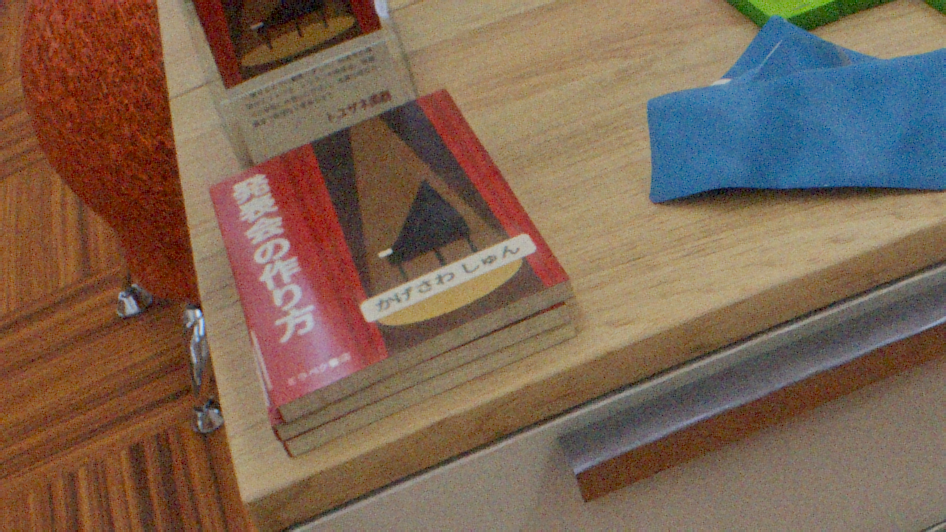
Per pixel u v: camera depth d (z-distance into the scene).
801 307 0.679
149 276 1.607
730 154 0.692
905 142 0.693
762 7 0.813
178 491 1.597
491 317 0.614
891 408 0.762
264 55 0.729
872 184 0.693
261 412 0.629
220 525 1.554
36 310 1.878
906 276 0.705
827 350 0.687
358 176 0.696
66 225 2.024
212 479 1.606
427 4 0.890
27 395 1.748
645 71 0.800
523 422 0.643
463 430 0.629
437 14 0.878
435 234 0.655
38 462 1.654
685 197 0.712
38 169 2.160
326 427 0.606
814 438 0.749
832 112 0.695
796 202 0.702
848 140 0.693
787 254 0.674
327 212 0.677
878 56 0.792
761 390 0.671
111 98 1.345
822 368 0.679
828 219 0.691
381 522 0.641
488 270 0.632
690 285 0.664
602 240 0.693
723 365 0.681
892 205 0.695
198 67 0.872
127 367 1.765
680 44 0.818
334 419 0.606
